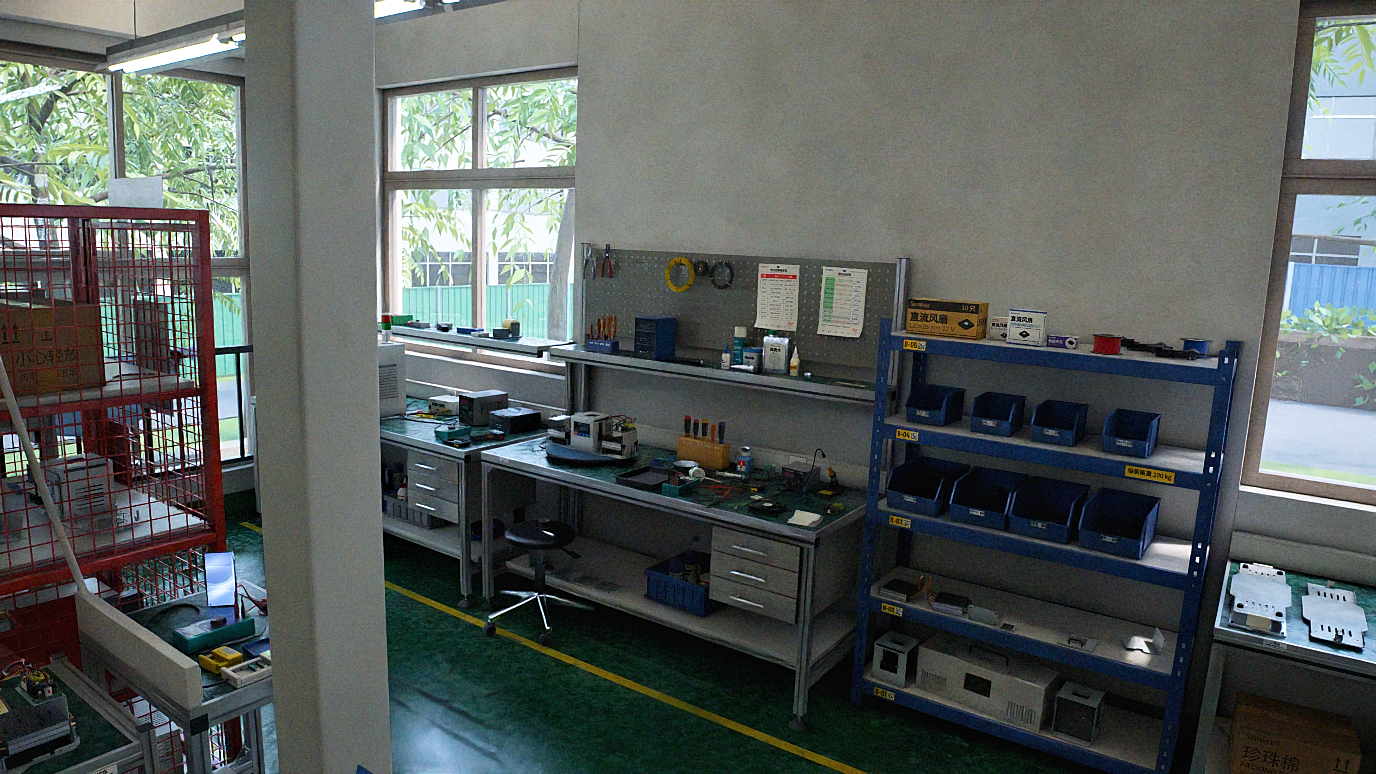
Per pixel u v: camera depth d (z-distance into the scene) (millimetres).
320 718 584
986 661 3290
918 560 3761
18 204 1980
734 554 3411
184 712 1838
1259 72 2840
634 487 3678
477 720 3287
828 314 3806
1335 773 2537
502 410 4695
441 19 5067
